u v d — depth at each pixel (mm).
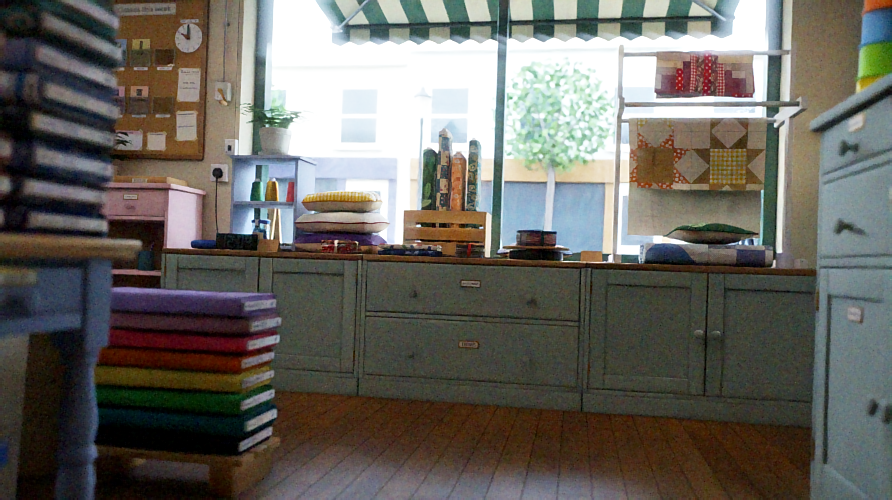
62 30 1028
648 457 2121
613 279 2732
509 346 2797
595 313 2741
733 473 1984
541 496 1731
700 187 3098
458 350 2832
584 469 1973
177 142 3776
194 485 1724
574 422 2559
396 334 2877
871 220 1307
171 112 3785
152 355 1692
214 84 3757
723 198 3124
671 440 2341
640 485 1846
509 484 1816
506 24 3653
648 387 2703
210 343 1671
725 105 2806
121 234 3817
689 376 2678
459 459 2030
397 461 1988
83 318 1098
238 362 1657
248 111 3515
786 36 3340
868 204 1323
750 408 2639
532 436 2330
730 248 2744
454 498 1695
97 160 1145
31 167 1005
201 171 3763
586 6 4608
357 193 3189
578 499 1718
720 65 2961
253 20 3846
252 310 1715
